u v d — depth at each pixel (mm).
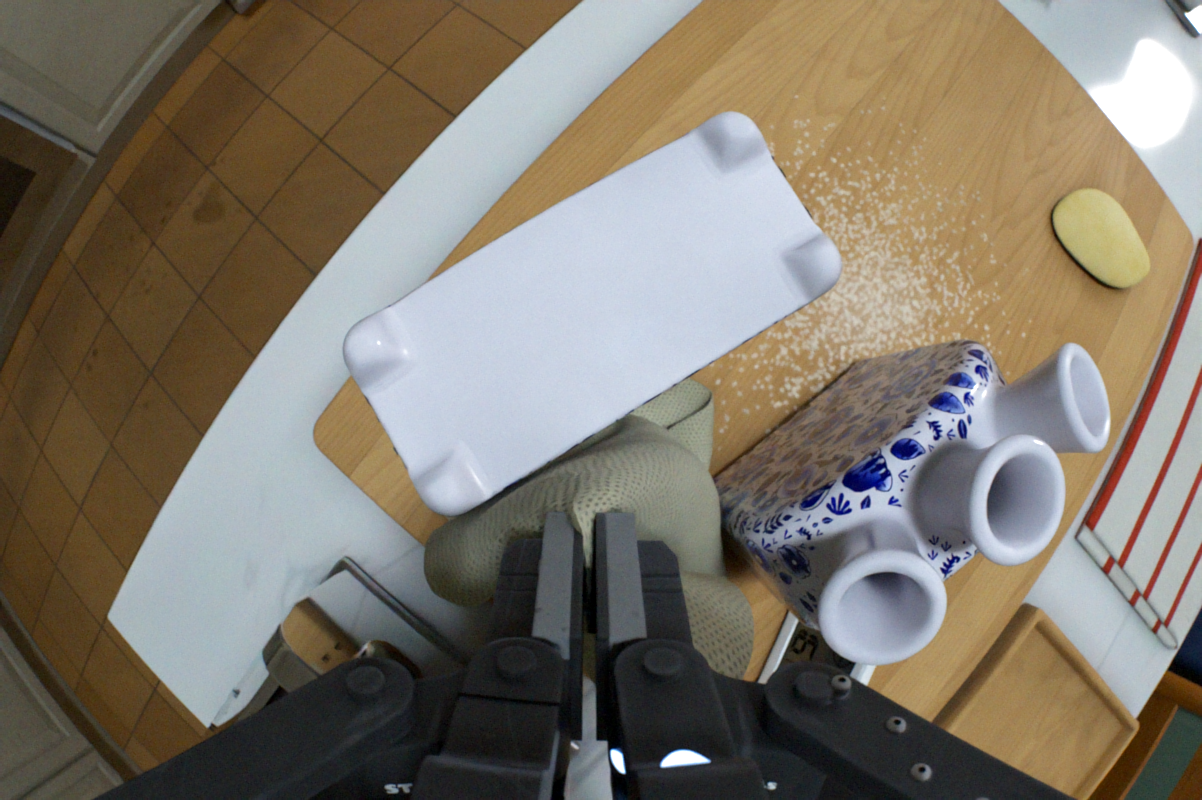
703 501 233
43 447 1109
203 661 394
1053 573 424
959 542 222
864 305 401
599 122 395
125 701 1109
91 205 1124
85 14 709
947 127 407
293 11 1154
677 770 58
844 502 228
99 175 1102
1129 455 422
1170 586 425
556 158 394
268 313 1145
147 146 1133
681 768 58
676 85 398
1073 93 415
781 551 247
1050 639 411
